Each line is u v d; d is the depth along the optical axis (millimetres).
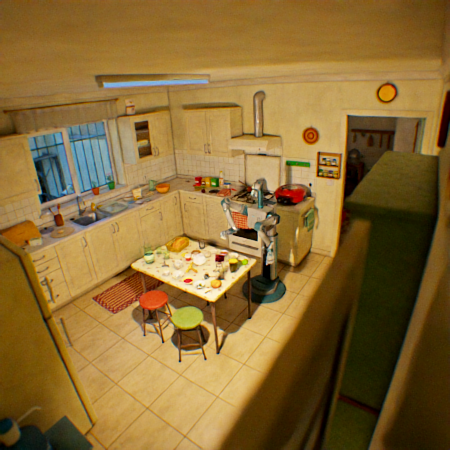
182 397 2451
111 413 2320
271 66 2308
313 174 4139
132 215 4288
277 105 4079
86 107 3902
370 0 624
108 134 4537
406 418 511
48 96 3448
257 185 3169
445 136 1192
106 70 1706
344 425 1555
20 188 3163
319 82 3638
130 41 949
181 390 2518
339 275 512
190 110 4548
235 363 2770
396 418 661
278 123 4171
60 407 1909
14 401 1642
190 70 2270
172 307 3599
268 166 4479
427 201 1050
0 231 3286
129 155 4498
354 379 1401
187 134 4766
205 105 4765
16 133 3291
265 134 4351
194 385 2562
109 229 4008
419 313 811
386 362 1261
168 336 3149
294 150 4182
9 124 3209
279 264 4354
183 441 2093
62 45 884
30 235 3387
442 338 385
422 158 1696
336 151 3842
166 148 4905
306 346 372
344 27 899
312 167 4110
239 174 4868
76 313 3544
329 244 4385
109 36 841
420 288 1008
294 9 688
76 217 4077
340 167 3870
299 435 561
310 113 3856
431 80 2943
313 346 376
